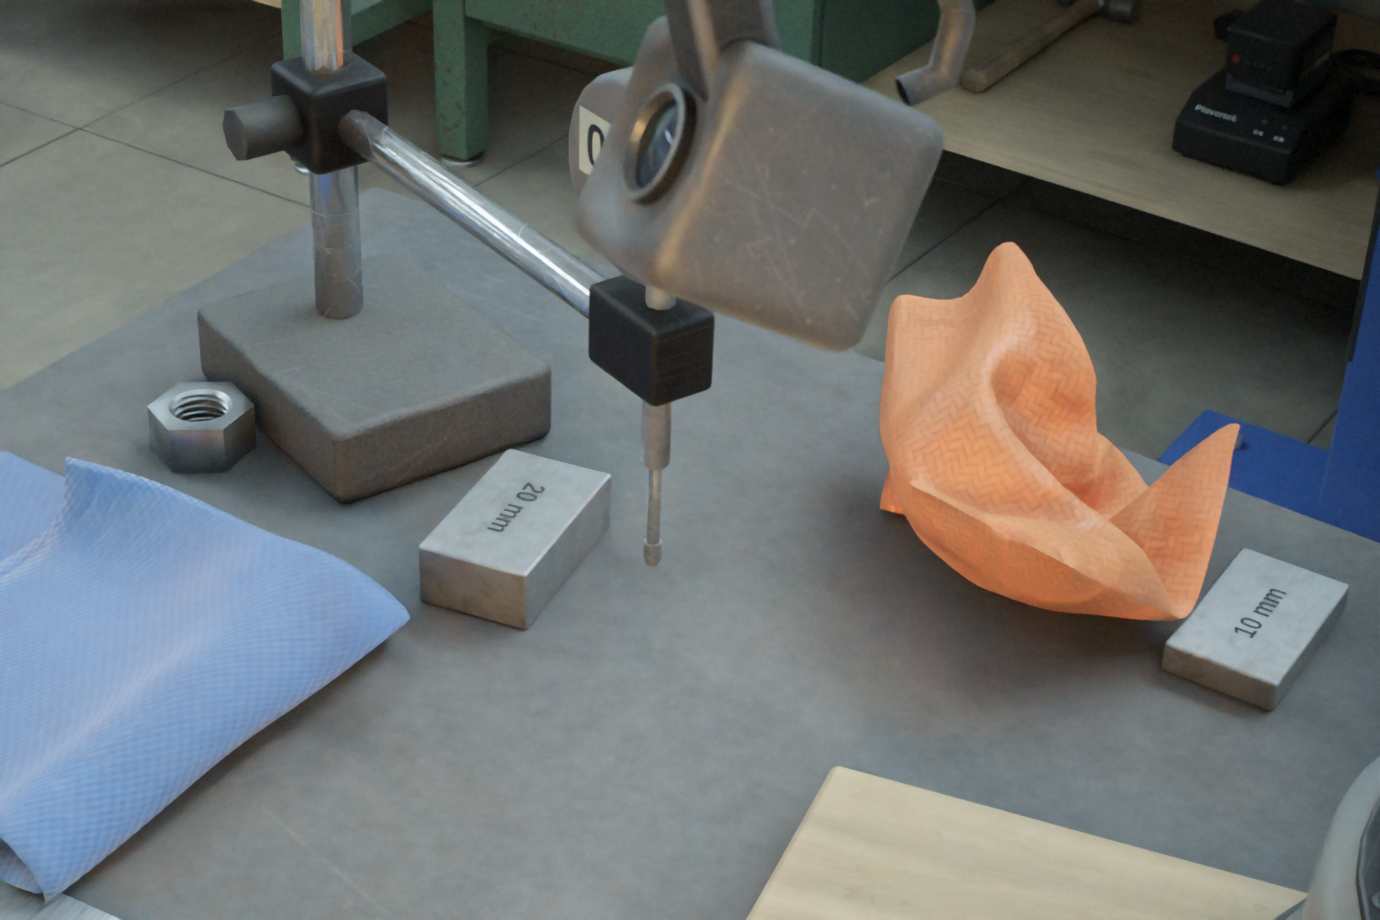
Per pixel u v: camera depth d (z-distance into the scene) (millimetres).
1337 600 704
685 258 218
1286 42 2345
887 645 708
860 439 799
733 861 634
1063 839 615
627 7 2616
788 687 693
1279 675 675
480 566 712
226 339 810
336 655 689
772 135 216
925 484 698
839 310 224
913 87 227
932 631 713
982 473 696
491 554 714
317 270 807
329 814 653
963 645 707
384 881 631
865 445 796
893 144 220
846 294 224
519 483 745
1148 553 714
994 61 2579
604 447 798
